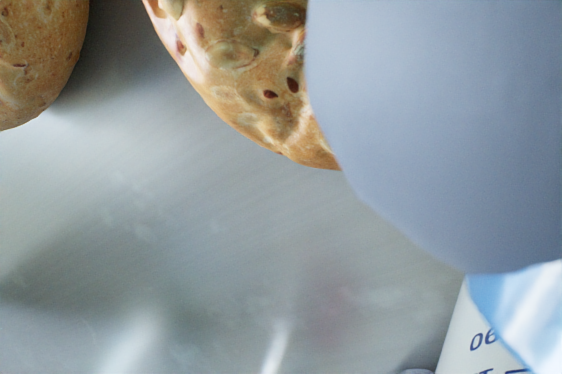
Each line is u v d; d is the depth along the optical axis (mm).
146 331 210
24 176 195
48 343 249
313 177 142
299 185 145
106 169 174
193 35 102
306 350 176
